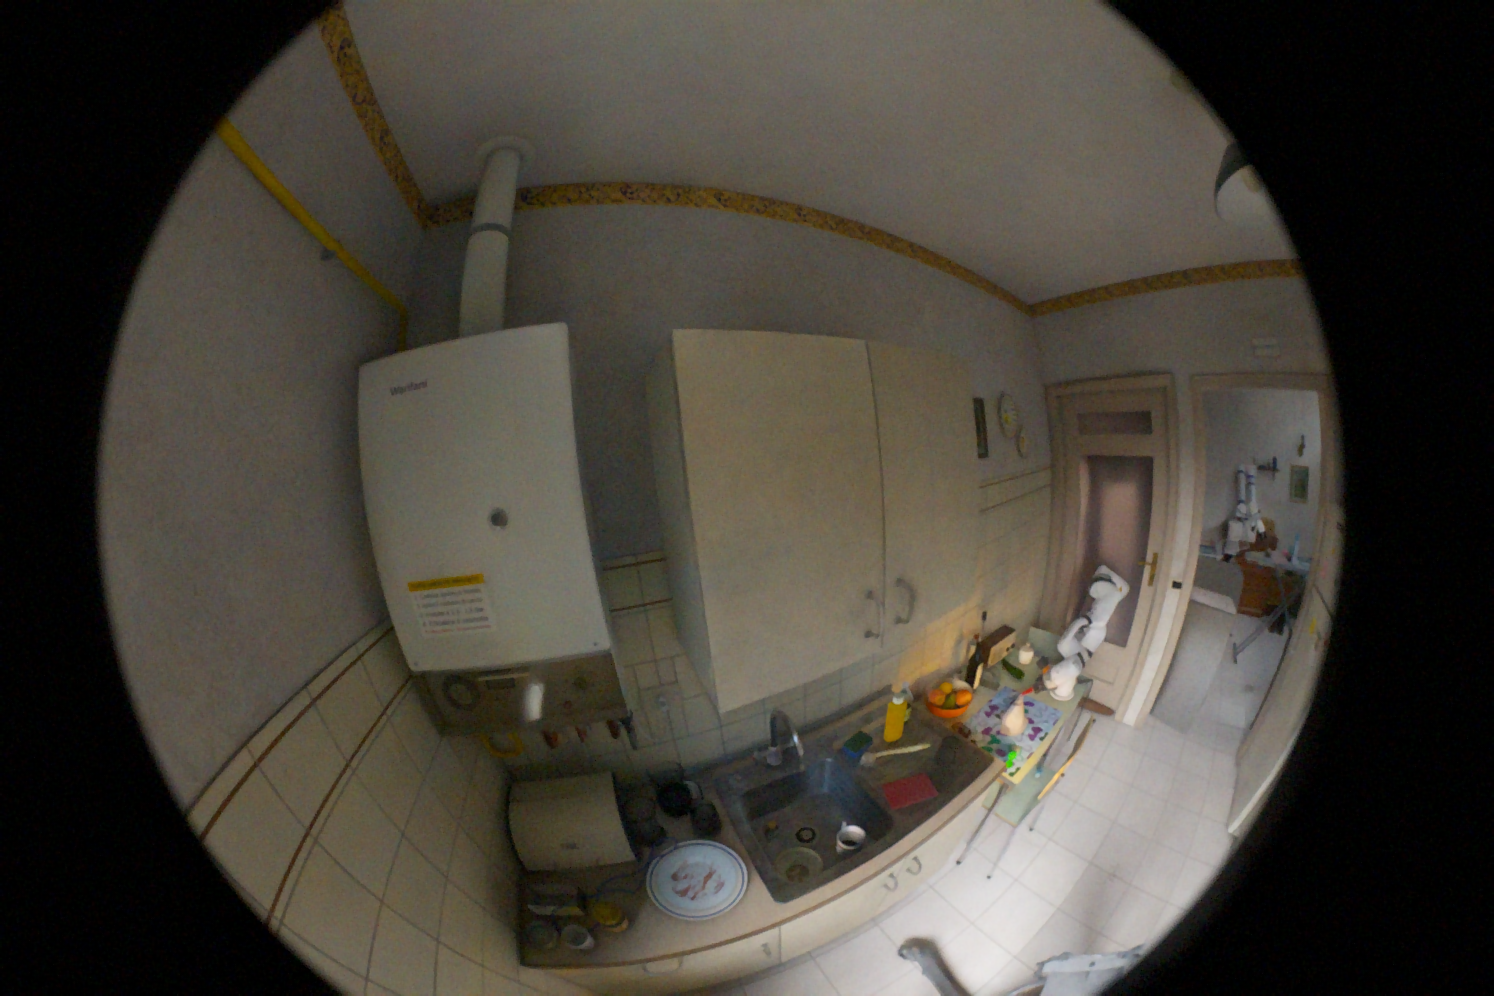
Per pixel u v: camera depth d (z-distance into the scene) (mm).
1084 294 1143
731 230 875
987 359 1326
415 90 188
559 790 688
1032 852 616
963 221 904
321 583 299
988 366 1330
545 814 603
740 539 576
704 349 534
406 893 141
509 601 486
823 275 986
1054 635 1255
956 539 780
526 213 678
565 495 509
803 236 955
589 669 570
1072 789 805
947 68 271
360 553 421
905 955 395
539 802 635
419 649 429
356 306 381
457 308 654
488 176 481
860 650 691
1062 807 746
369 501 391
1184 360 634
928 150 584
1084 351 1273
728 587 575
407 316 546
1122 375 1064
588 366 786
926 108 425
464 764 539
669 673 898
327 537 333
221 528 112
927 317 1161
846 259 1015
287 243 145
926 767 772
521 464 483
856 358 634
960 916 495
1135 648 1041
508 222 546
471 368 442
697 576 576
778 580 606
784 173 780
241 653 107
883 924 609
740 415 562
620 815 640
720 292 880
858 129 561
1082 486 1508
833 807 845
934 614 774
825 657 658
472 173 524
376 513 398
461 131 371
